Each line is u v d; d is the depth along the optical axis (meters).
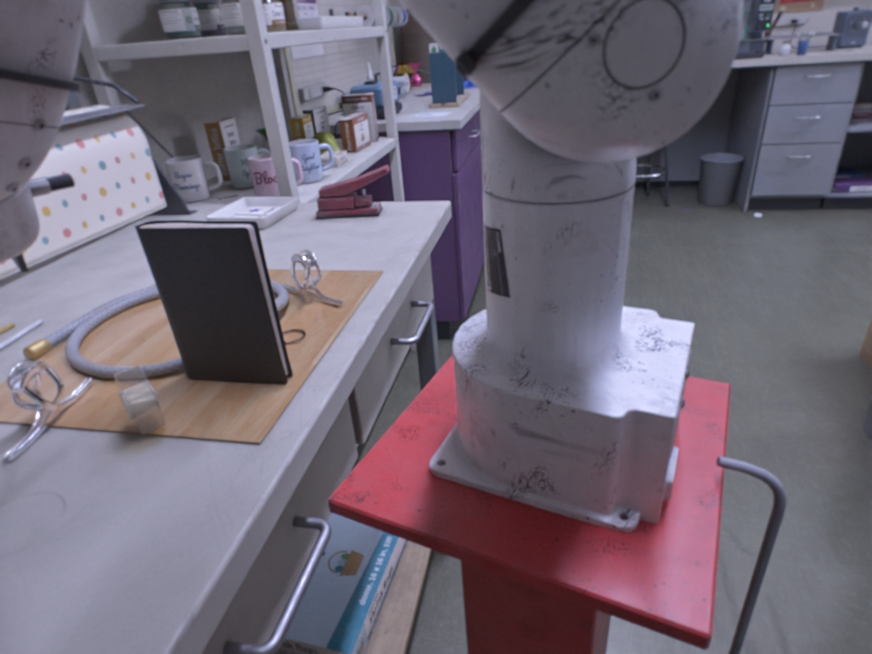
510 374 0.315
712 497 0.324
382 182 2.093
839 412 1.804
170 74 1.428
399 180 1.983
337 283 0.728
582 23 0.145
